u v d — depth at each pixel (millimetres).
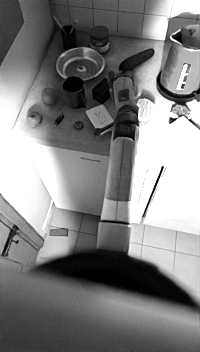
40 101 1022
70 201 1547
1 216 1040
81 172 1161
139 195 1253
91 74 1081
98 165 1068
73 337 70
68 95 934
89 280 150
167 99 1008
